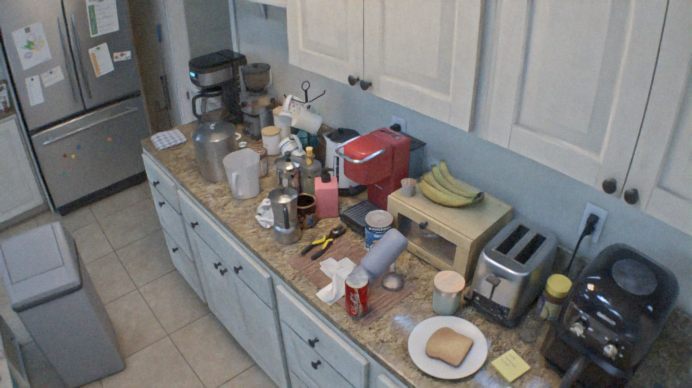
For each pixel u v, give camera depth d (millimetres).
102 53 2909
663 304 850
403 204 1418
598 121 800
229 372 2124
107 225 3123
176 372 2108
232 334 2176
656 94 681
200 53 4324
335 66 1334
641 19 649
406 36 1087
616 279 921
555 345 1027
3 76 3081
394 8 1078
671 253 1048
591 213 1212
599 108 787
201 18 4166
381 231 1436
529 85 892
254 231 1596
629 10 665
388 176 1528
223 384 2063
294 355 1592
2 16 2302
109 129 3184
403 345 1177
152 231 3067
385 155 1443
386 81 1200
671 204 726
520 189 1397
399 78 1171
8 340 1983
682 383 969
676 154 692
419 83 1125
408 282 1372
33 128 2755
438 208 1393
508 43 884
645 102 704
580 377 984
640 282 903
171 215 2197
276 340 1675
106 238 2997
